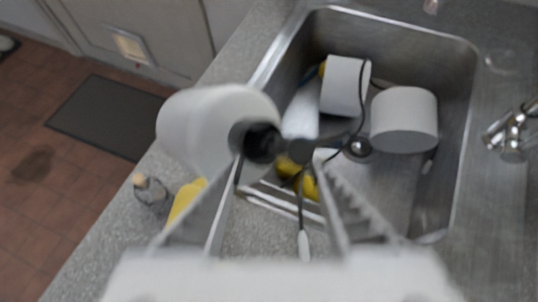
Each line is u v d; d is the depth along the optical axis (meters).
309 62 0.840
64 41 1.857
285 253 0.449
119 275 0.073
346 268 0.074
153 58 1.666
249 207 0.485
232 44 0.669
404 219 0.638
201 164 0.202
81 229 1.401
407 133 0.610
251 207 0.485
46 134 1.667
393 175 0.687
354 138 0.725
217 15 1.178
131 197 0.500
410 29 0.681
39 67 1.920
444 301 0.065
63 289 0.434
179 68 1.639
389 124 0.615
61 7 1.608
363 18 0.707
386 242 0.110
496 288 0.415
